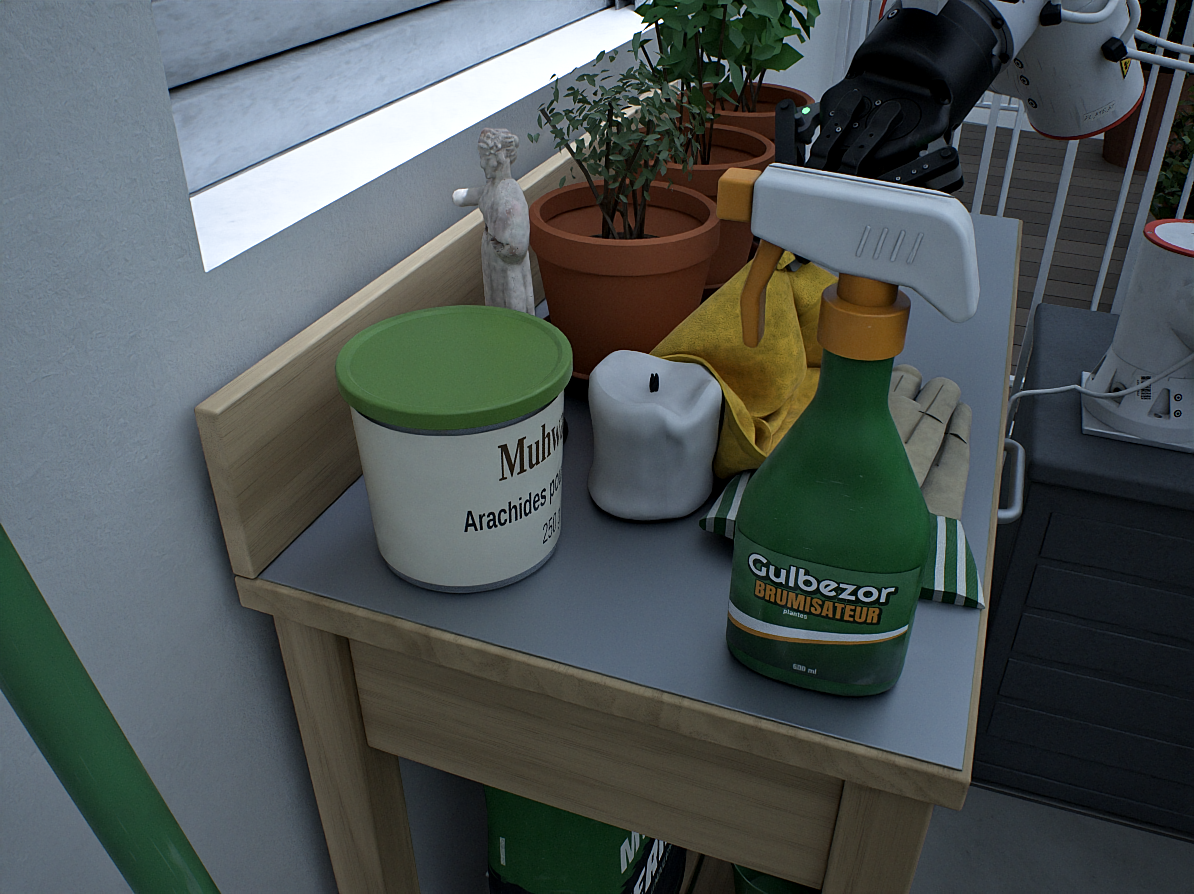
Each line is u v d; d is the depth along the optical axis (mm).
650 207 716
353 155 644
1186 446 1115
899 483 405
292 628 550
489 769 566
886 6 765
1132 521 1119
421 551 504
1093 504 1126
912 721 444
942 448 621
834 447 399
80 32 389
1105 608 1183
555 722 525
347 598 514
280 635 557
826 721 444
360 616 507
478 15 842
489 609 507
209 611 536
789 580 429
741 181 370
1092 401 1170
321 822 692
